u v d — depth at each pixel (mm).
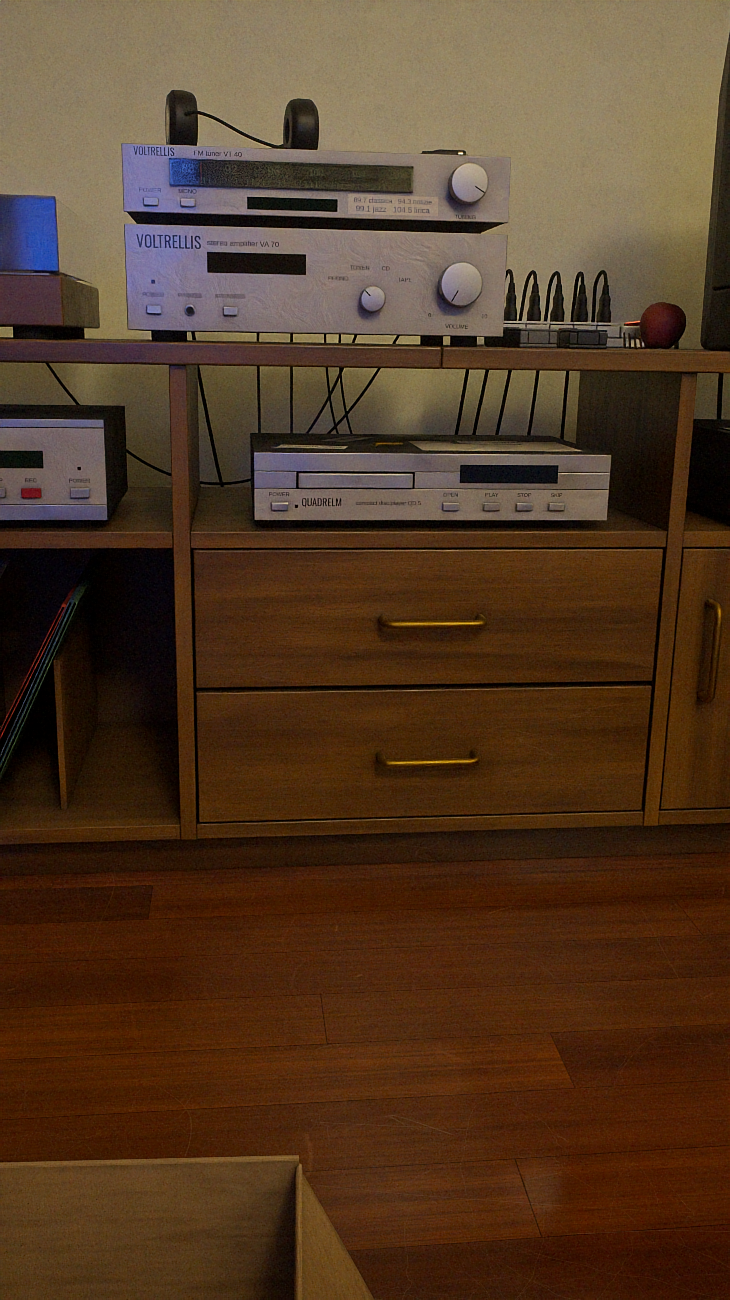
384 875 1510
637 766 1507
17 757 1679
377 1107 1055
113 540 1358
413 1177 968
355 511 1389
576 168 1986
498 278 1338
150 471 2037
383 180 1297
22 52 1848
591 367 1356
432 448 1437
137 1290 593
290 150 1278
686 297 2063
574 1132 1027
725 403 2120
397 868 1531
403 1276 866
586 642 1456
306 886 1476
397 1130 1025
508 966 1297
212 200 1283
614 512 1581
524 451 1427
